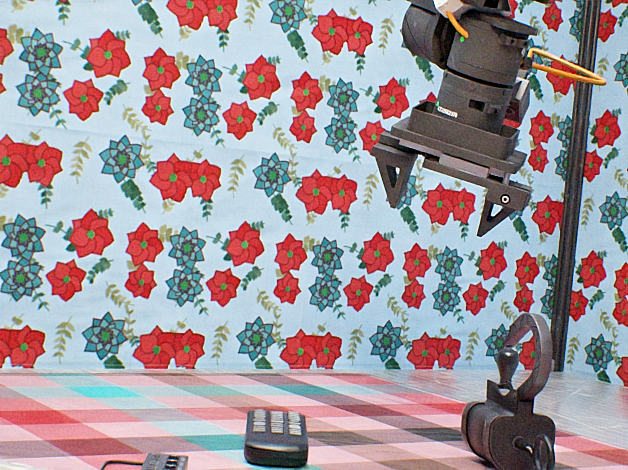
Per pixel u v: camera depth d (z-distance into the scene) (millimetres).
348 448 1233
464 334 1914
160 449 1144
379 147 1084
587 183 2000
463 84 1038
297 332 1741
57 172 1526
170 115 1607
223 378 1590
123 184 1577
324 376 1694
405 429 1365
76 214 1544
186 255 1634
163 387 1478
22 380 1429
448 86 1047
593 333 1968
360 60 1768
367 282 1803
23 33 1490
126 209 1582
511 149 1062
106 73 1553
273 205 1704
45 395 1352
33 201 1512
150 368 1616
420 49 1090
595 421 1554
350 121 1766
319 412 1416
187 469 1077
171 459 1005
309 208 1737
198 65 1625
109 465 1062
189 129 1624
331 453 1202
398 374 1793
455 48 1044
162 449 1145
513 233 1956
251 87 1672
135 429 1221
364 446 1251
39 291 1524
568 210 2001
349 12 1752
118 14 1557
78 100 1535
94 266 1562
